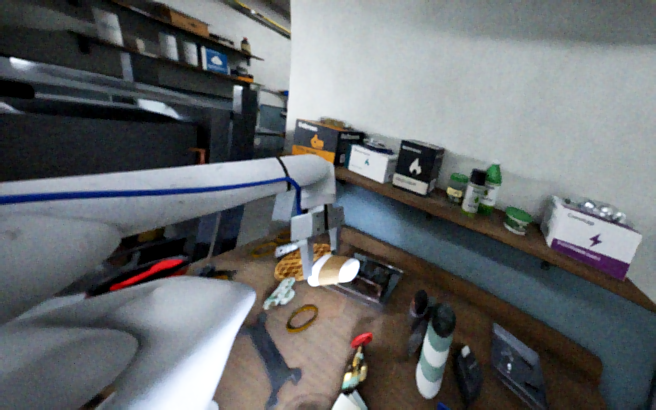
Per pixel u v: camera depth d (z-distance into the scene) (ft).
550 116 2.130
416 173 2.083
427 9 2.405
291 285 2.261
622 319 2.158
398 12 2.514
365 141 2.432
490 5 2.202
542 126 2.161
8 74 1.938
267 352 1.779
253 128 2.715
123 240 2.579
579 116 2.058
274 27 9.476
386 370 1.797
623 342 2.182
